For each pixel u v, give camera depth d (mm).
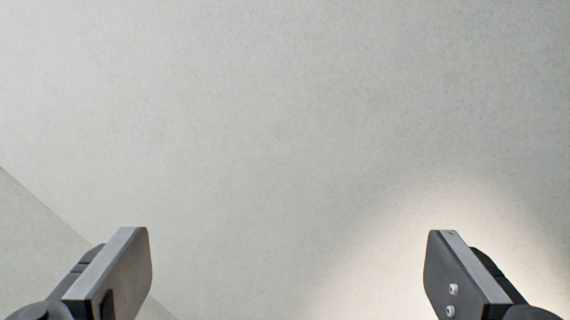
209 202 574
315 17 434
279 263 595
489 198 478
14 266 568
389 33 424
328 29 436
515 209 477
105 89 531
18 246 587
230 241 597
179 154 550
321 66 455
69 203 638
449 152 465
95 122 558
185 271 646
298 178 525
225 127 516
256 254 597
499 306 90
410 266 545
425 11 407
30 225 616
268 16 444
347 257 562
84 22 496
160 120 533
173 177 569
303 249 573
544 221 476
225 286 640
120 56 506
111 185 602
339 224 541
